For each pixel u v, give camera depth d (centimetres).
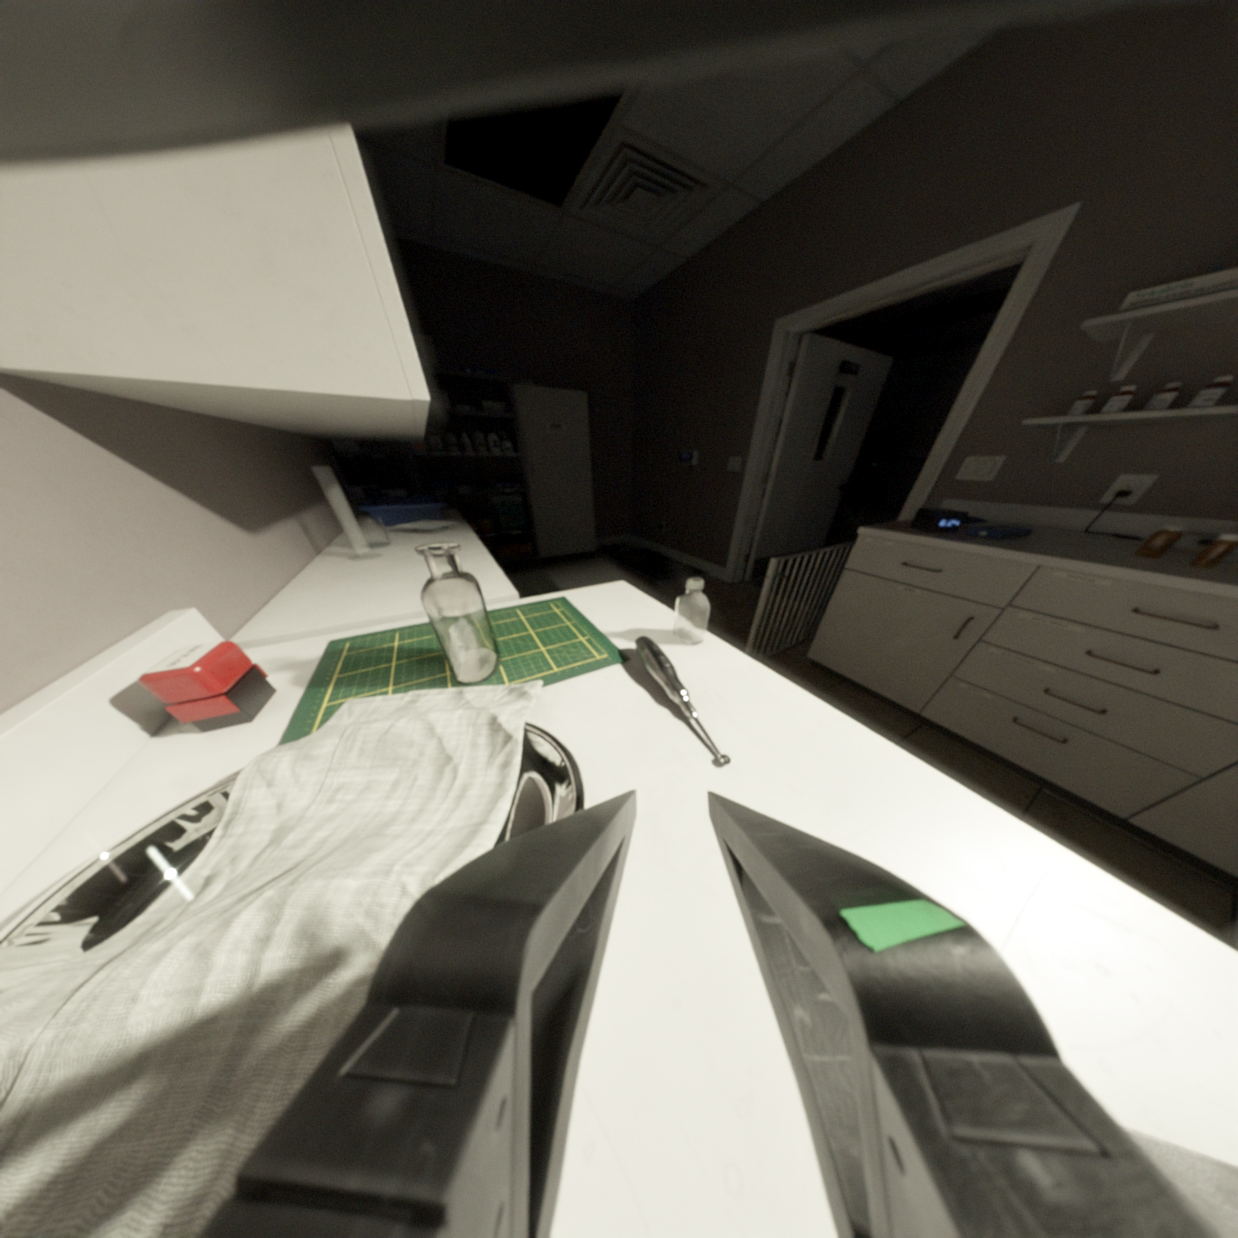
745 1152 10.8
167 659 24.9
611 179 154.6
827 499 265.4
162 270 25.9
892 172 127.1
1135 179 89.3
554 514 289.1
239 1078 11.8
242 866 18.0
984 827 20.5
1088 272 98.8
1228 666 66.4
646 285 247.4
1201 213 83.6
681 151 139.9
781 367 186.9
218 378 29.8
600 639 40.9
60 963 14.0
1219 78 77.9
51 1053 11.0
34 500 25.7
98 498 30.7
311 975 13.4
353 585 58.1
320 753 22.2
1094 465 107.4
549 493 277.7
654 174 150.6
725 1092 11.8
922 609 108.5
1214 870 78.7
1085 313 101.1
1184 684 71.2
